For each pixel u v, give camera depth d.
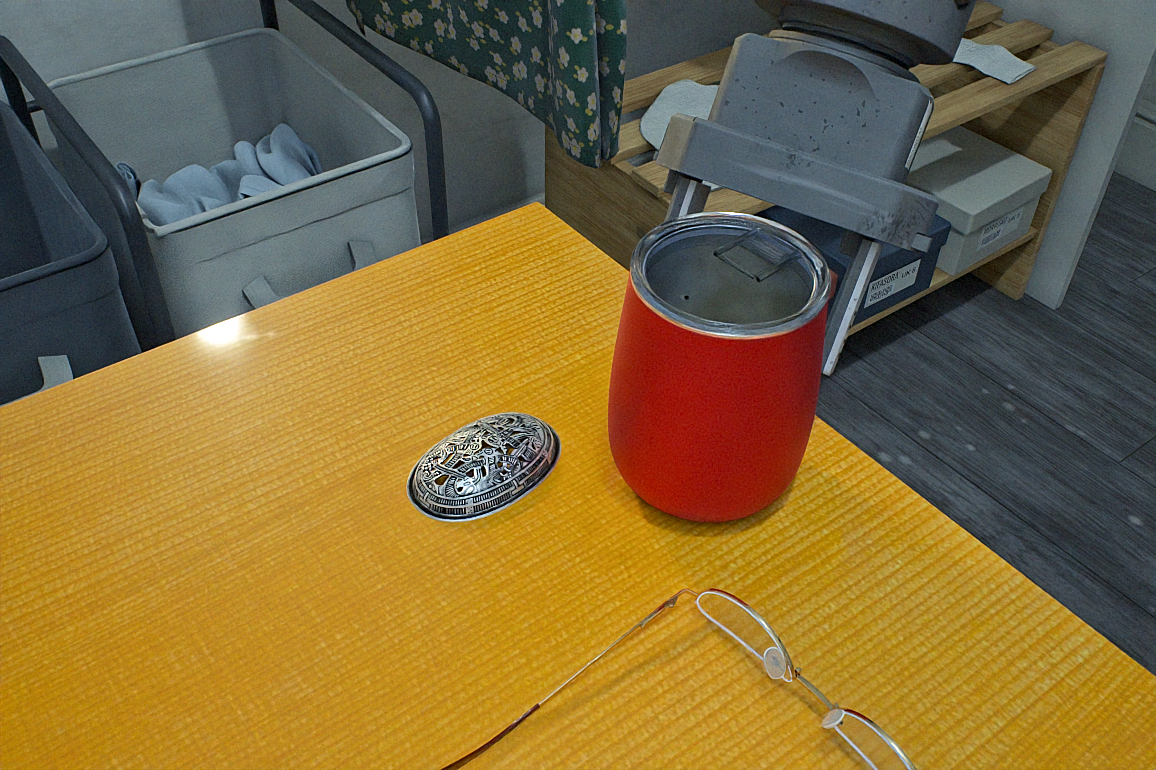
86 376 0.557
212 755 0.405
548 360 0.573
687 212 0.489
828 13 0.447
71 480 0.505
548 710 0.422
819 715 0.422
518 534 0.486
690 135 0.473
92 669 0.431
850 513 0.499
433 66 1.478
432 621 0.451
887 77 0.447
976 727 0.420
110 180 0.877
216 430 0.531
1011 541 1.410
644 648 0.443
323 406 0.544
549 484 0.508
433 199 1.059
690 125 0.474
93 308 0.926
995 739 0.416
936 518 0.497
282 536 0.483
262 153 1.113
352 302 0.606
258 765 0.403
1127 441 1.549
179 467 0.512
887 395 1.611
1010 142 1.677
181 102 1.206
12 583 0.461
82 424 0.532
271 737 0.411
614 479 0.512
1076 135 1.589
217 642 0.442
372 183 1.026
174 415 0.538
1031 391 1.623
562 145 1.035
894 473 1.495
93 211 1.110
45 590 0.459
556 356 0.576
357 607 0.455
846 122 0.454
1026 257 1.735
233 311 1.011
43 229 1.158
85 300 0.916
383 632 0.447
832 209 0.457
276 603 0.456
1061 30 1.572
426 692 0.426
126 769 0.401
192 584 0.463
